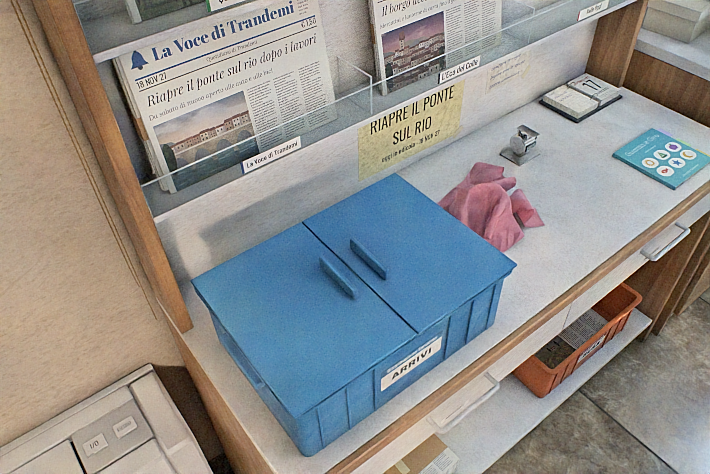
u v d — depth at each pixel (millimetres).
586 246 1135
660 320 1858
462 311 889
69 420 1101
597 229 1167
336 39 1000
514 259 1117
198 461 1126
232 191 1047
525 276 1086
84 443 1062
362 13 1003
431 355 910
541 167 1313
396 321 830
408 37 1036
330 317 839
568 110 1442
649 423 1687
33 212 854
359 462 858
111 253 984
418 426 977
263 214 1129
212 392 1047
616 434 1668
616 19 1447
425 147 1332
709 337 1891
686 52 1432
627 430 1676
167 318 1095
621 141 1374
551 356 1699
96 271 985
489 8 1126
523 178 1288
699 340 1884
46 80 704
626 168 1302
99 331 1063
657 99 1522
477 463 1503
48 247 902
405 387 917
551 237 1155
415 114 1244
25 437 1078
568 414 1719
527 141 1300
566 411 1726
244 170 904
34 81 753
